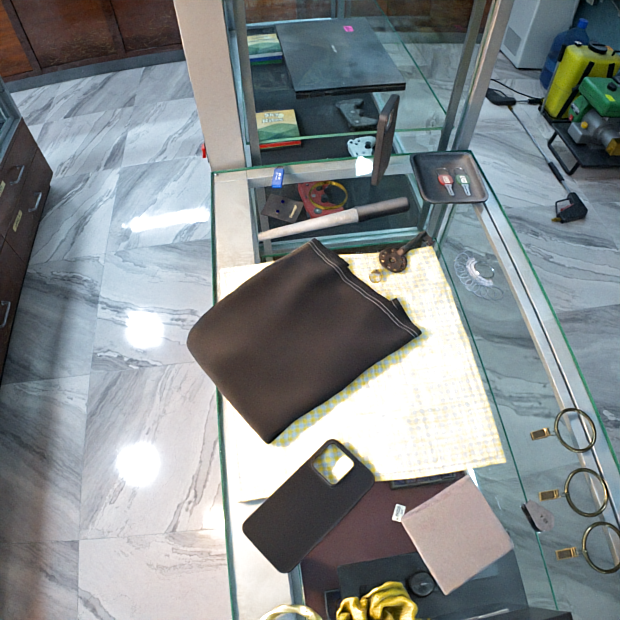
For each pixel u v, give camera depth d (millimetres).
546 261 1865
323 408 546
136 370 1606
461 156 774
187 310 1740
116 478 1400
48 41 2444
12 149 1703
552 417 1498
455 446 520
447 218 943
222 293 636
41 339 1674
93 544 1287
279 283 626
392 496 965
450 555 449
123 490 1380
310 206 1061
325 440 526
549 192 2098
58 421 1499
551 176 2164
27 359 1628
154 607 1197
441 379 565
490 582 624
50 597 1196
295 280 623
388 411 544
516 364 1609
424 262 664
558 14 2389
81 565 1252
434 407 546
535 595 1200
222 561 1273
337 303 615
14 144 1720
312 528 465
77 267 1862
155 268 1851
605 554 1249
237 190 757
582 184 2139
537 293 644
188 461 1434
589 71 2078
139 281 1817
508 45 2751
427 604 611
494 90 2565
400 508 951
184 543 1298
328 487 487
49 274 1844
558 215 1980
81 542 1288
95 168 2209
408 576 634
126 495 1371
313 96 841
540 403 1527
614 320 1706
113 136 2353
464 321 1708
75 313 1737
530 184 2125
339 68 870
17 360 1625
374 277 648
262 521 469
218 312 602
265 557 449
